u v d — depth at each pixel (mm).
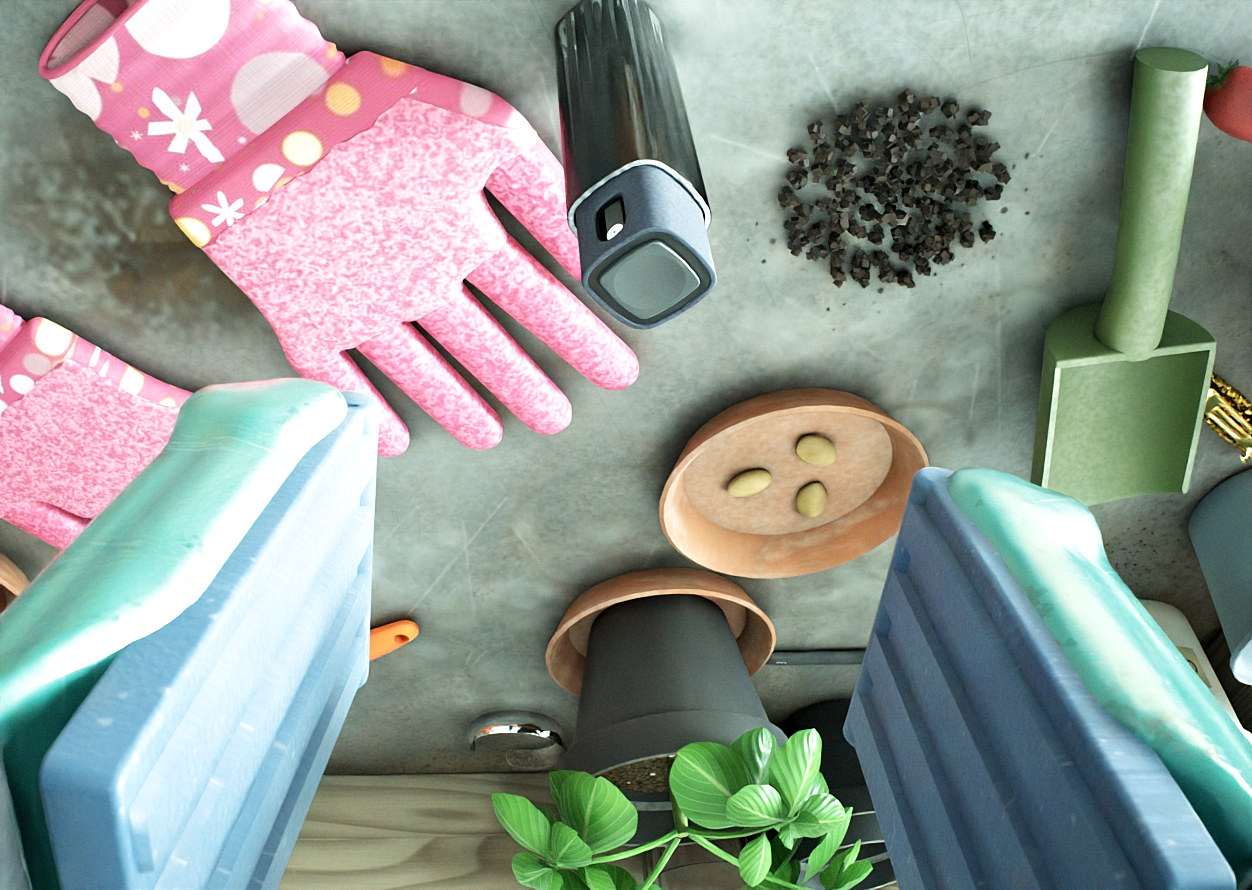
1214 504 521
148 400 394
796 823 432
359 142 319
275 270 353
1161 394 428
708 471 472
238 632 52
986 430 474
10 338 366
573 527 501
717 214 372
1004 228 386
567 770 475
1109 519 538
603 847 450
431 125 317
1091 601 62
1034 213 381
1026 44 326
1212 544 518
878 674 82
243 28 288
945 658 70
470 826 666
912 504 79
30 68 297
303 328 374
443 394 409
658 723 471
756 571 508
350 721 626
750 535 510
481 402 422
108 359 383
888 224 381
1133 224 353
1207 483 523
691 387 437
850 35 321
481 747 664
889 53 327
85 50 286
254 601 54
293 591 59
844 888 496
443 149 324
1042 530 70
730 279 395
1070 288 411
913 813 72
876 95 339
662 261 238
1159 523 546
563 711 637
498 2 303
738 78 330
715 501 489
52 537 449
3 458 406
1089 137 356
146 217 345
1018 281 407
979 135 353
